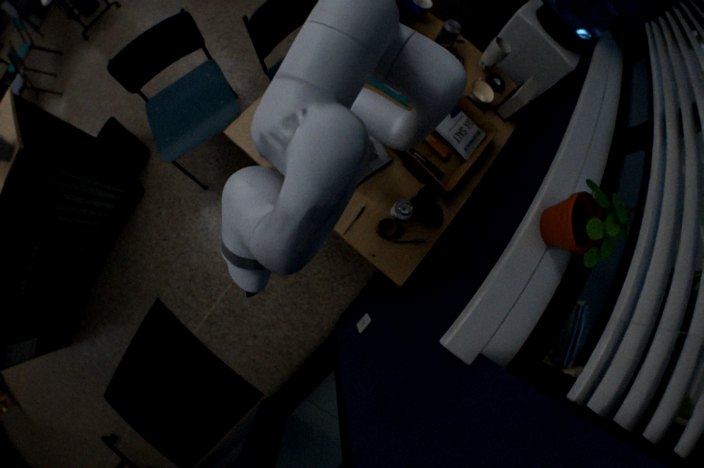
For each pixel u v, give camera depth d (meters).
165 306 1.297
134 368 1.223
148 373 1.236
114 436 1.111
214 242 1.365
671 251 0.195
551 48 0.656
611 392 0.173
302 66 0.181
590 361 0.216
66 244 0.885
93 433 1.084
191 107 0.955
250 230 0.230
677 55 0.235
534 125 0.893
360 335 0.961
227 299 1.354
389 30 0.181
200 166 1.377
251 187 0.234
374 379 0.618
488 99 0.749
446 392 0.383
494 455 0.216
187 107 0.953
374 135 0.466
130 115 1.326
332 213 0.228
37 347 0.798
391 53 0.240
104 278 1.246
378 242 0.718
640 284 0.223
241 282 0.309
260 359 1.352
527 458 0.178
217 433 1.264
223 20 1.442
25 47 0.731
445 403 0.363
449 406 0.351
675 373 0.102
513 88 0.816
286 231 0.211
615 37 0.543
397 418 0.424
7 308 0.516
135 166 1.320
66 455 0.943
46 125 0.615
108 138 1.125
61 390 1.069
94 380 1.158
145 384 1.225
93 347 1.186
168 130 0.933
